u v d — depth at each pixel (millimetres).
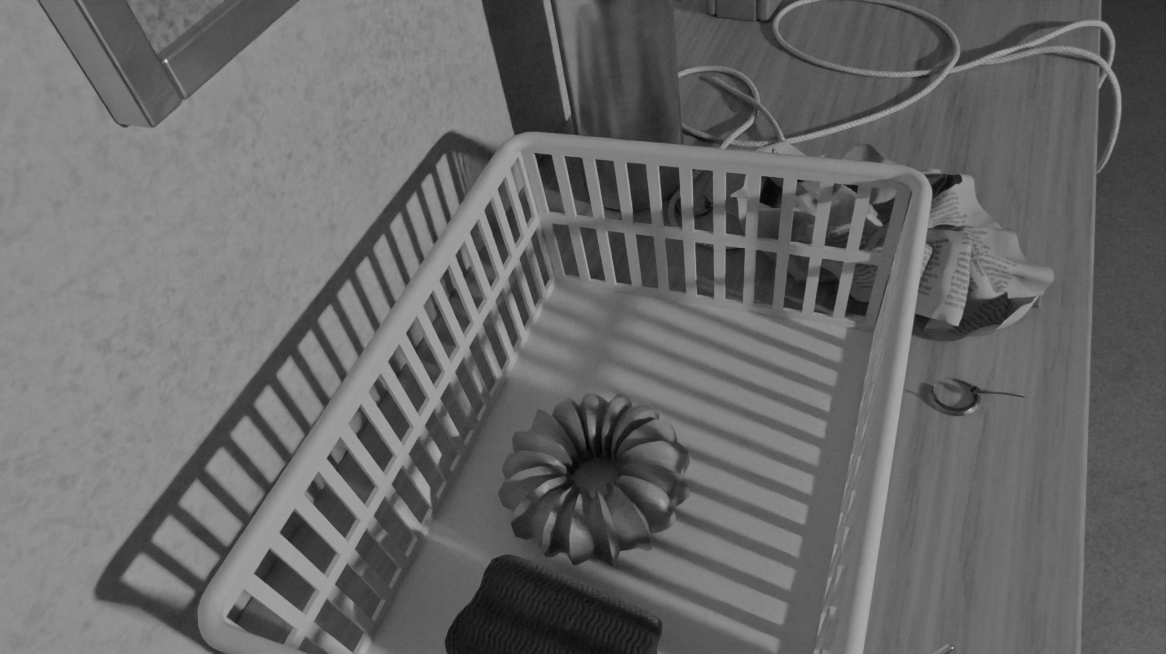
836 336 487
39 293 299
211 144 357
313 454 352
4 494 301
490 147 575
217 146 360
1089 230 516
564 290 545
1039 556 387
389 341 391
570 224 512
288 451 440
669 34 513
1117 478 1443
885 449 311
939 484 419
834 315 487
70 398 318
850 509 346
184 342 363
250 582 326
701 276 539
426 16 479
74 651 341
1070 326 471
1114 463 1462
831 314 502
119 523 349
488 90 558
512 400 490
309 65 401
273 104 385
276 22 377
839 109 635
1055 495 406
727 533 415
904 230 412
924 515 409
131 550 358
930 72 643
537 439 425
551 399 487
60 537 325
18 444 302
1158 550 1351
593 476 448
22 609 316
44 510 317
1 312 288
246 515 420
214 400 386
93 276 317
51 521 320
